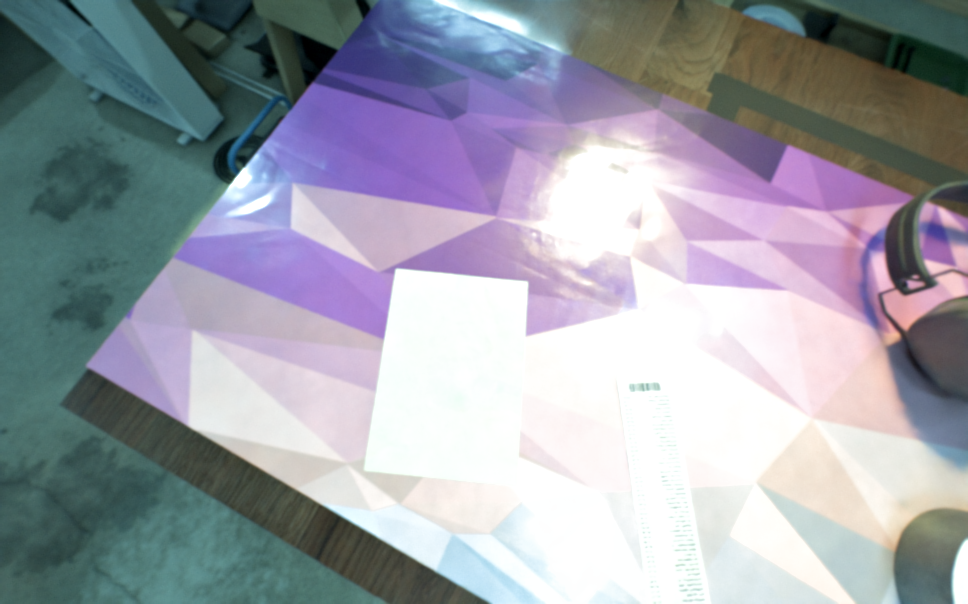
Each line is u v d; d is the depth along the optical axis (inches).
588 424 15.46
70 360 43.84
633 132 19.46
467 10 21.53
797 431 15.59
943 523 13.95
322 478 14.67
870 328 16.89
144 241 48.08
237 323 16.24
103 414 15.15
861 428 15.69
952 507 14.95
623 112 19.79
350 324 16.35
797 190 18.76
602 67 20.64
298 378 15.68
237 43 57.18
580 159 18.94
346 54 20.39
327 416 15.29
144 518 39.63
